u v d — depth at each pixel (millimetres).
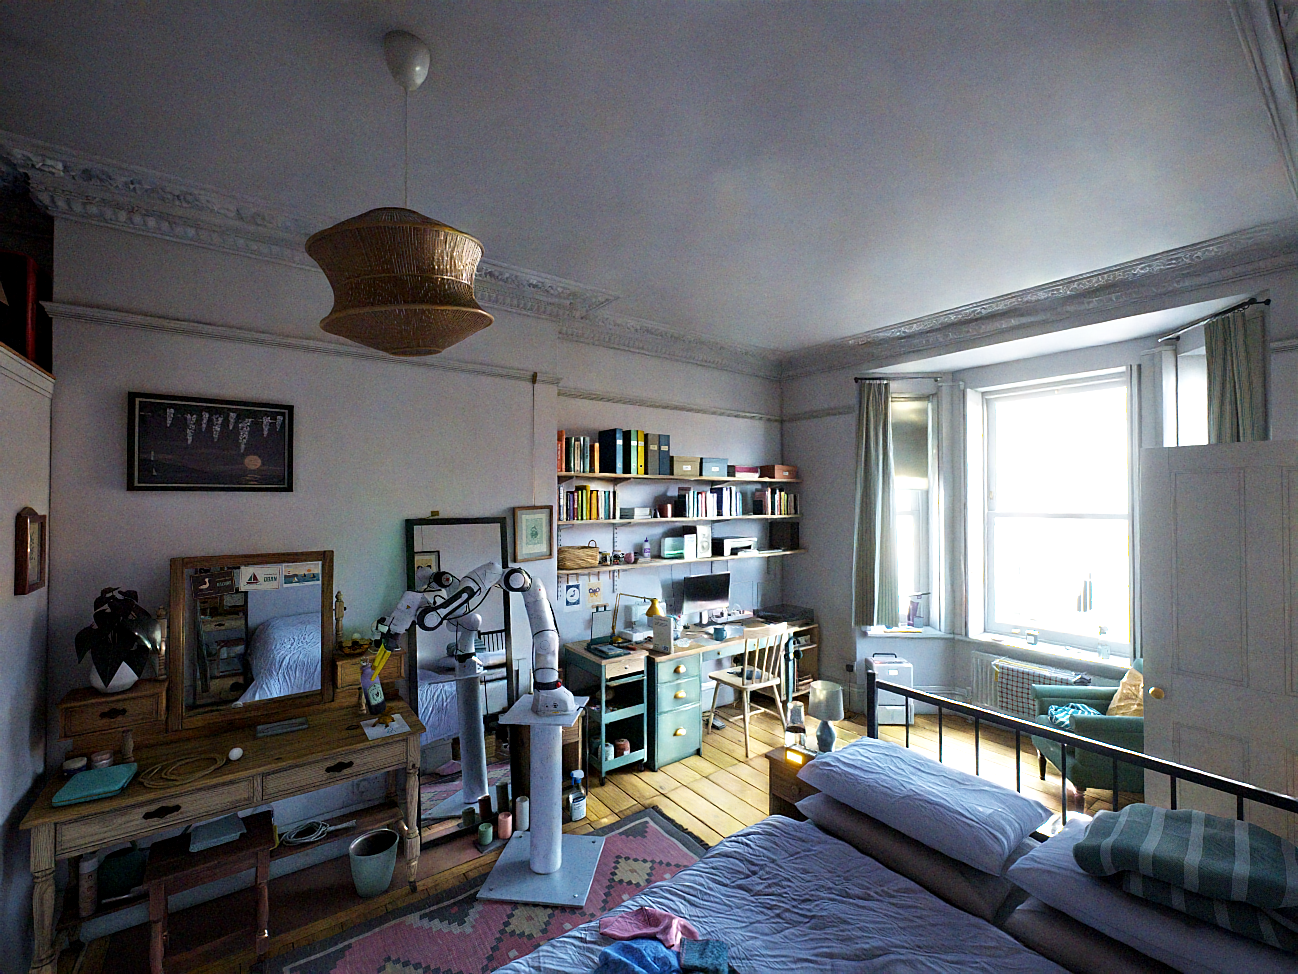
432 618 2303
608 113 1803
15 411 1828
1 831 1752
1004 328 3674
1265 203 2356
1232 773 2476
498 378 3241
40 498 2061
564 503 3577
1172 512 2640
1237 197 2308
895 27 1474
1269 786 2378
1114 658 3741
